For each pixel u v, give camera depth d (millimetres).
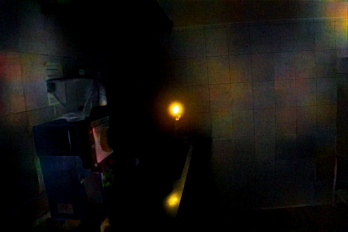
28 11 984
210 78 2233
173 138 1710
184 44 2218
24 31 961
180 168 1406
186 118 2314
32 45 1013
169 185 1170
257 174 2305
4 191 813
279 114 2198
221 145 2309
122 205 995
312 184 2249
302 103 2156
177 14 2186
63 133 818
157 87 2307
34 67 1025
